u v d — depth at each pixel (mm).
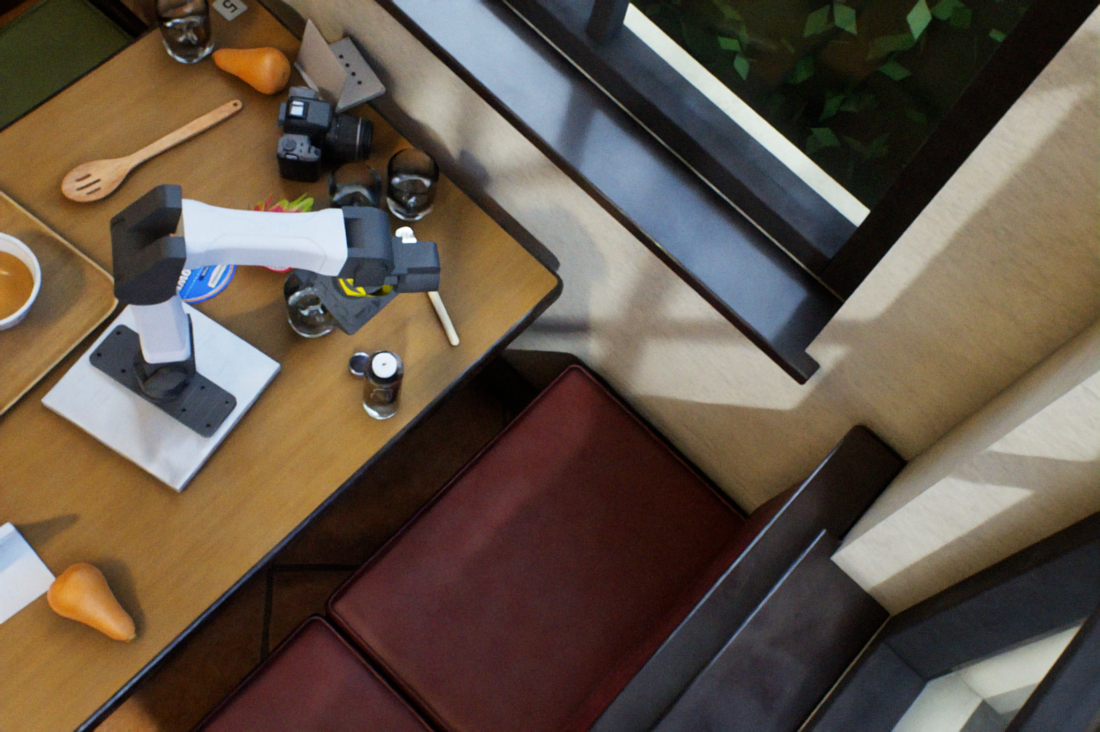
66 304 1879
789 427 1948
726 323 1873
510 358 2557
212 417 1824
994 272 1407
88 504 1784
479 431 2670
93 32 2338
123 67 2039
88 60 2318
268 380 1869
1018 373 1493
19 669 1696
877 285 1564
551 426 2228
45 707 1684
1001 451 1256
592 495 2192
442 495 2161
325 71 2029
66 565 1750
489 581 2115
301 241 1493
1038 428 1193
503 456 2200
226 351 1873
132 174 1974
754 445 2067
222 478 1823
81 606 1681
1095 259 1296
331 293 1692
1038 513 1283
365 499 2581
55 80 2294
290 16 2222
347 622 2063
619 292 2043
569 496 2186
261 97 2057
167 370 1713
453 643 2072
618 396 2312
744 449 2102
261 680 2006
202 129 2010
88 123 1995
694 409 2132
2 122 2251
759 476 2129
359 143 1987
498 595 2109
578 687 2070
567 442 2221
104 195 1937
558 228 2044
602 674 2086
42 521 1767
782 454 2021
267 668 2016
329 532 2546
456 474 2179
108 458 1811
